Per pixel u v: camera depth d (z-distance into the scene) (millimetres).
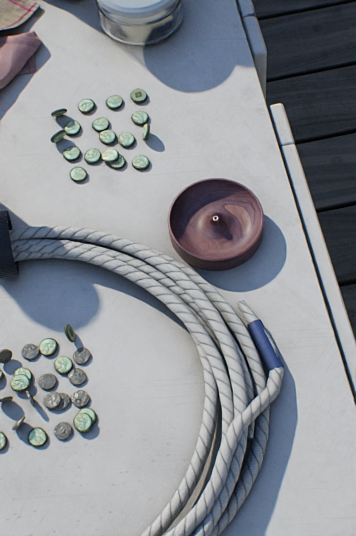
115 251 957
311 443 889
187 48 1083
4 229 955
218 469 847
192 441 895
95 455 893
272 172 1011
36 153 1034
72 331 940
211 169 1016
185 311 923
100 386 921
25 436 904
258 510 866
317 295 950
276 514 863
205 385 900
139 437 898
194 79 1065
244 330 922
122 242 954
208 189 991
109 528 865
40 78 1075
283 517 862
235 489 862
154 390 917
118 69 1075
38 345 942
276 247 974
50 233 964
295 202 1007
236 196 987
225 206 987
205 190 990
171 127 1040
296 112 2008
